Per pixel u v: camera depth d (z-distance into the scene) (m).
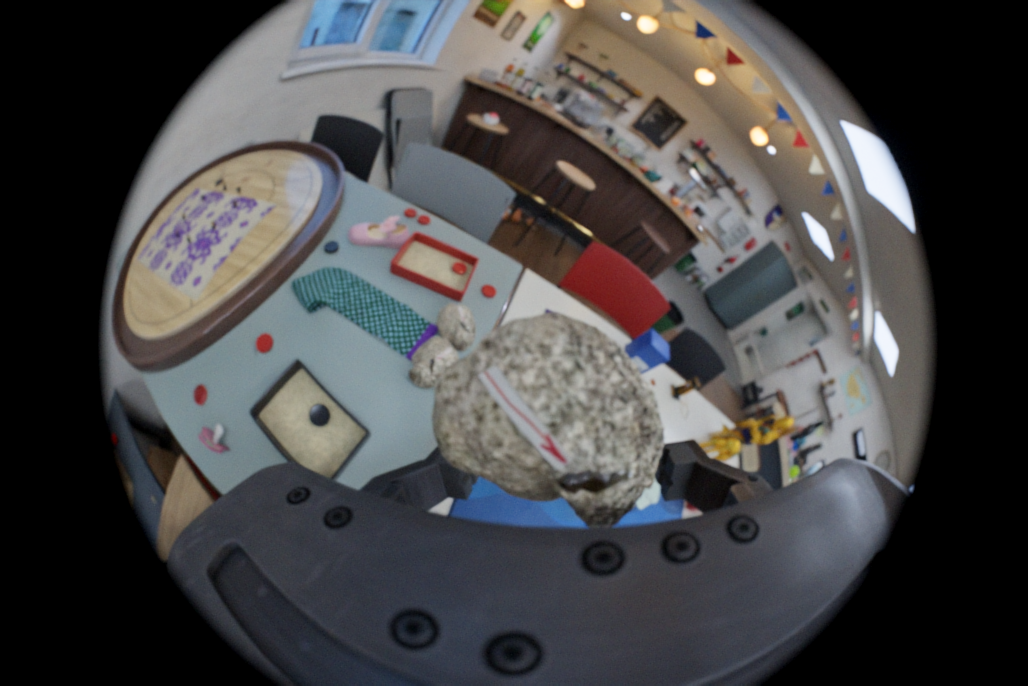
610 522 0.065
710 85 1.245
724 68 0.723
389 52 0.599
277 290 0.297
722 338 3.825
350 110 0.711
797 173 1.154
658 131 2.534
